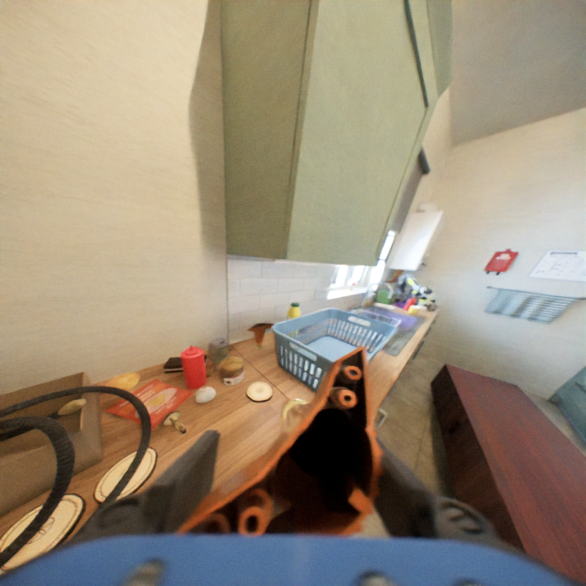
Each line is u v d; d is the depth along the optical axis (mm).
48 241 335
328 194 393
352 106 339
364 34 295
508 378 1760
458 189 1739
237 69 361
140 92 337
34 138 285
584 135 1243
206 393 439
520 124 1398
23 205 302
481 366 1887
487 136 1546
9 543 214
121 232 397
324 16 237
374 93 364
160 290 497
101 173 344
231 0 334
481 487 649
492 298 1726
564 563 443
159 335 546
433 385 1404
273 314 873
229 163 456
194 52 362
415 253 1708
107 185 356
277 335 555
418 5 340
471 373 1263
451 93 1207
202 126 417
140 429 368
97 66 296
